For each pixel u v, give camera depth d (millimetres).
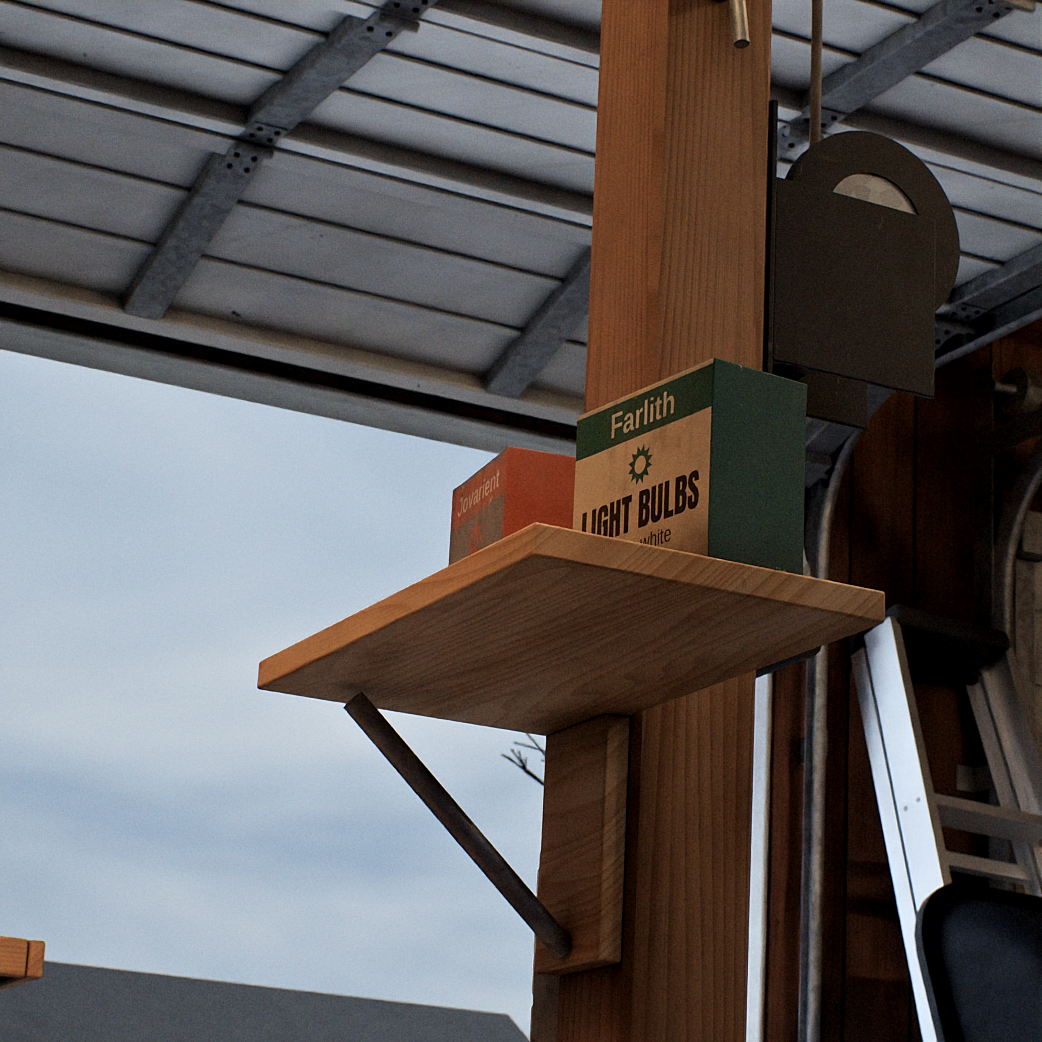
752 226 1922
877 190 1994
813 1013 5347
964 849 5719
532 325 5170
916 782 5347
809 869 5478
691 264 1890
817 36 2040
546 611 1567
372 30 4238
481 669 1696
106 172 4715
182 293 5016
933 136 4566
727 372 1565
